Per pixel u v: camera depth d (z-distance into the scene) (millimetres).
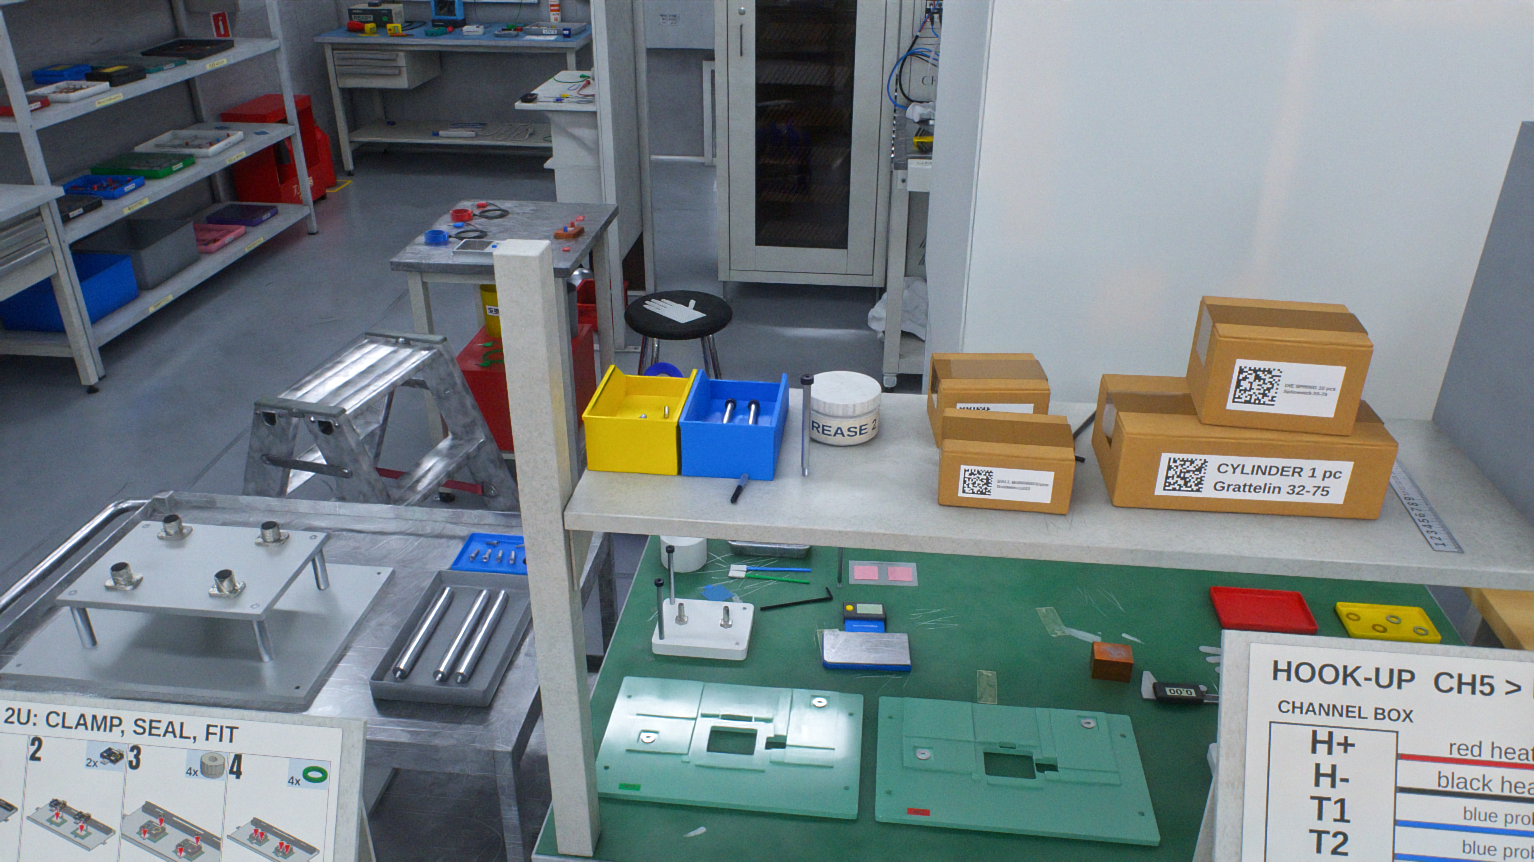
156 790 1085
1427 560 1003
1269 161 1677
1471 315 1171
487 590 1729
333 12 6961
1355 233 1712
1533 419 1057
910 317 4400
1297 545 1024
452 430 2761
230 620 1648
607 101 4085
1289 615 1674
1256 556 1011
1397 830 893
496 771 1412
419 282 3183
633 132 4653
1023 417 1115
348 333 4698
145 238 5041
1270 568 1014
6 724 1104
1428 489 1111
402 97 7210
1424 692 896
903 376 4327
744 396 1273
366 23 6685
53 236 3940
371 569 1762
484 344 3508
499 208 3564
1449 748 892
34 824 1096
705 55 6878
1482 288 1153
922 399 1287
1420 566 997
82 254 4596
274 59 6328
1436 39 1580
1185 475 1058
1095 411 1248
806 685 1541
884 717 1474
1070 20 1617
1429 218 1691
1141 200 1722
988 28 1639
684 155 7171
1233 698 911
